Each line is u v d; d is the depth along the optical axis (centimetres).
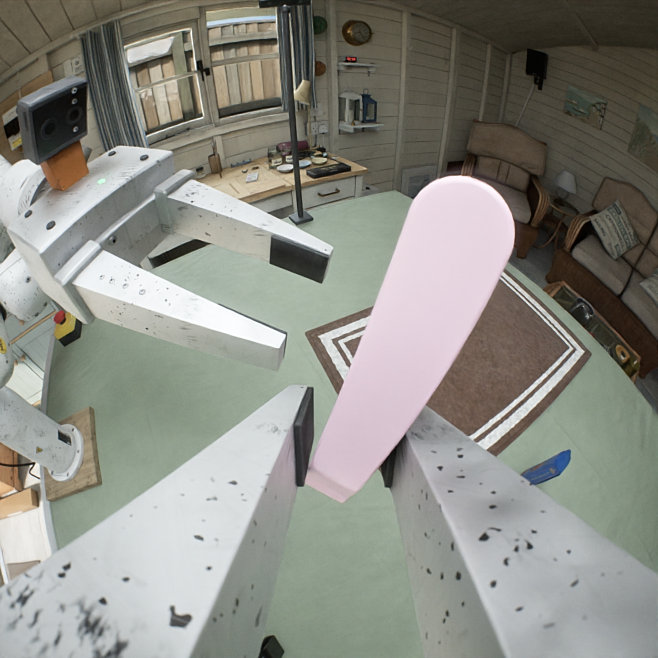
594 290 139.6
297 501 36.0
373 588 26.8
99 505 31.6
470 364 49.9
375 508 35.0
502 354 51.0
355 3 92.3
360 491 36.8
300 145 144.3
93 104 70.2
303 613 24.3
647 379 113.5
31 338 90.4
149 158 13.5
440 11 100.0
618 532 22.1
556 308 59.5
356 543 31.6
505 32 111.7
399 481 6.1
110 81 64.7
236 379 49.9
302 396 8.7
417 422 6.5
